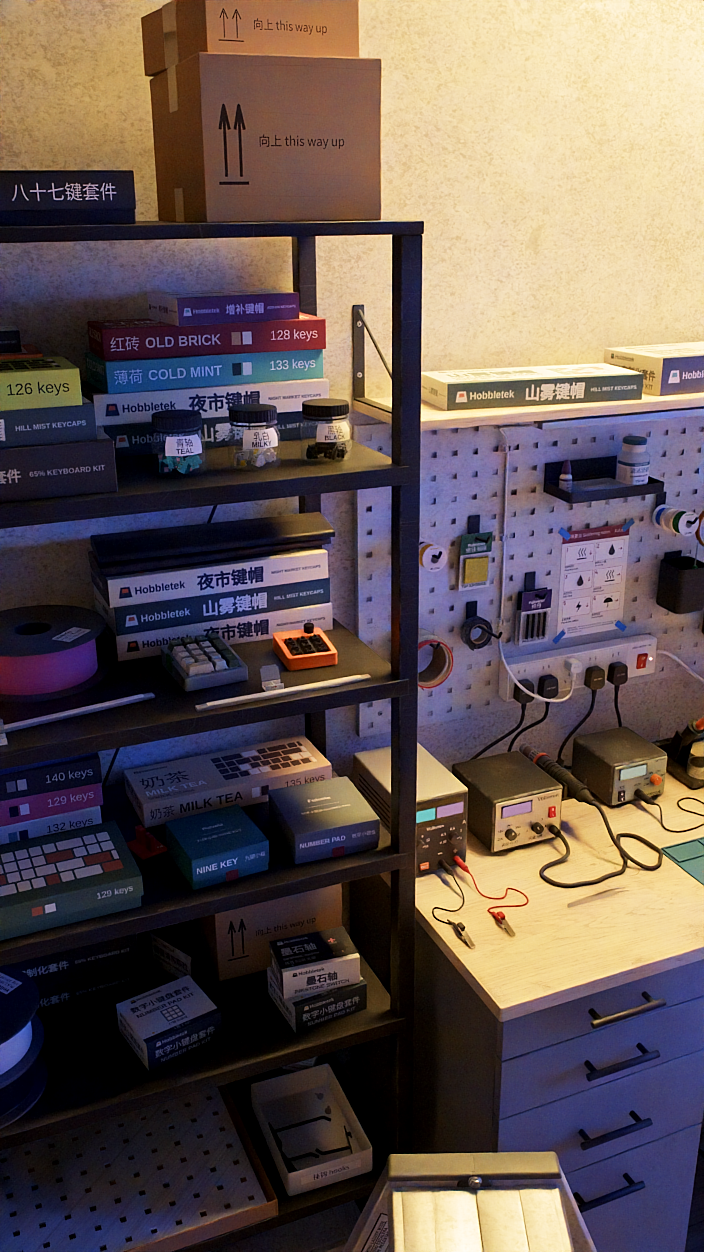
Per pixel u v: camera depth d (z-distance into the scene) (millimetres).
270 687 1543
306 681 1574
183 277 1680
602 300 1974
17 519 1295
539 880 1895
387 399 1852
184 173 1396
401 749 1615
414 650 1569
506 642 2108
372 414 1784
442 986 1807
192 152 1345
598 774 2133
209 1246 1781
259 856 1621
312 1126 1993
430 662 2034
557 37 1786
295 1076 2056
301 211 1354
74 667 1548
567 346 1976
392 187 1760
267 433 1437
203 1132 1959
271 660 1648
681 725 2383
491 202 1833
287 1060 1718
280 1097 2058
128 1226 1778
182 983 1791
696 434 2123
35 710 1491
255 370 1591
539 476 2016
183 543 1670
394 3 1670
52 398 1296
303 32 1327
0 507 1287
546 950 1717
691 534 2081
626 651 2185
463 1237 1246
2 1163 1897
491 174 1817
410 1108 1859
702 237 2012
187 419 1390
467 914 1806
